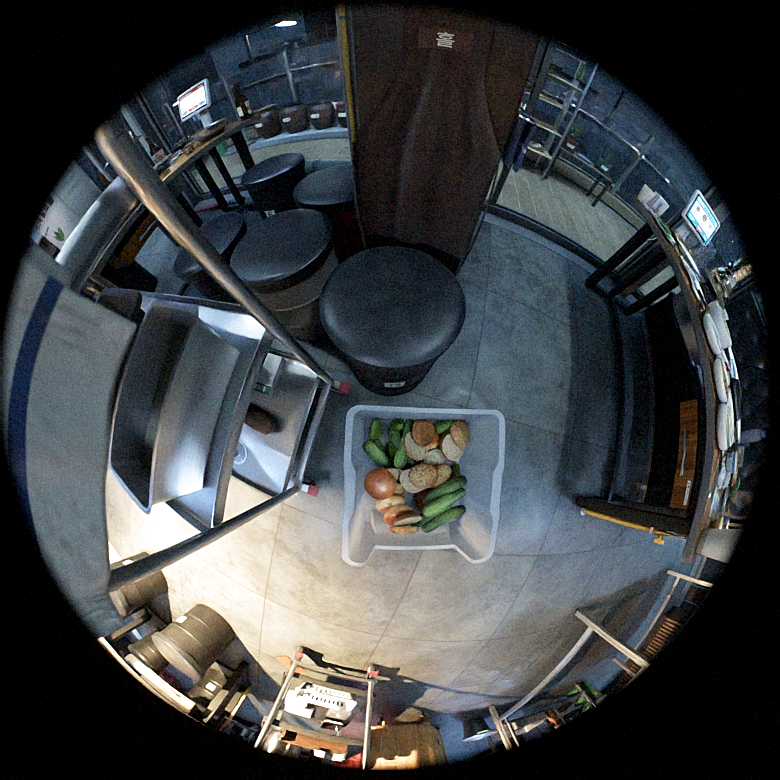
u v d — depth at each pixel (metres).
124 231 0.312
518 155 0.298
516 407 0.884
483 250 1.062
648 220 0.340
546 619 0.613
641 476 0.774
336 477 0.831
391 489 0.684
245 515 0.372
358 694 0.377
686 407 0.268
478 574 0.728
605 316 0.997
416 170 0.333
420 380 0.811
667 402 0.691
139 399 0.255
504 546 0.754
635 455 0.808
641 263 0.758
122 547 0.635
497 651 0.577
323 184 0.608
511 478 0.821
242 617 0.636
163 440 0.215
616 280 1.056
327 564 0.747
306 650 0.603
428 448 0.733
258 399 0.692
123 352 0.060
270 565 0.735
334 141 1.455
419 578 0.733
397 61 0.105
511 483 0.817
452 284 0.500
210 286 0.649
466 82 0.122
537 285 1.020
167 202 0.087
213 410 0.330
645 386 0.899
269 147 1.532
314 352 0.935
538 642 0.561
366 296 0.494
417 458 0.671
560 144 0.849
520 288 1.011
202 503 0.316
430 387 0.903
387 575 0.738
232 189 0.974
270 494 0.609
